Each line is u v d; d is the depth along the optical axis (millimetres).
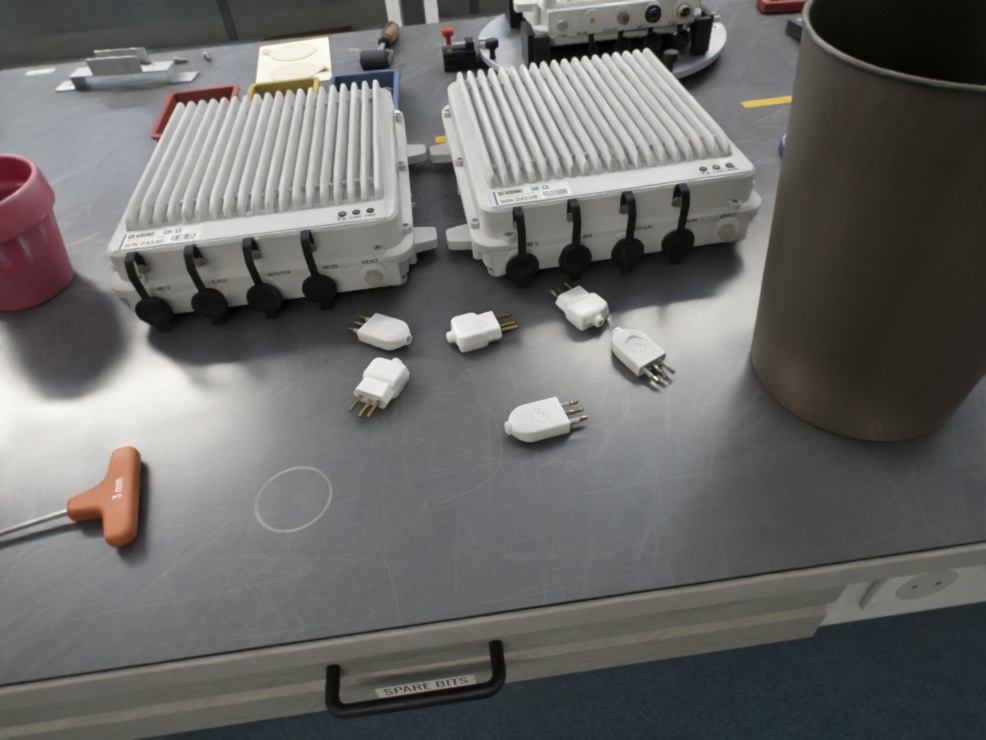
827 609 596
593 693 1197
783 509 487
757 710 1161
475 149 735
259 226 649
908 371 454
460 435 556
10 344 679
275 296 656
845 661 1209
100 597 473
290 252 654
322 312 683
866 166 359
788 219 442
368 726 1183
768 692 1180
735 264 695
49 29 3160
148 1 3128
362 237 653
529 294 682
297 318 679
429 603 454
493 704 1195
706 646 579
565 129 726
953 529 468
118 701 509
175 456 560
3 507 534
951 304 401
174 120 809
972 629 1234
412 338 646
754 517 484
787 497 494
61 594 476
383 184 689
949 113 316
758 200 688
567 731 1156
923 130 327
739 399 565
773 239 482
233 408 595
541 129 726
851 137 357
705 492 502
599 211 663
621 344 599
